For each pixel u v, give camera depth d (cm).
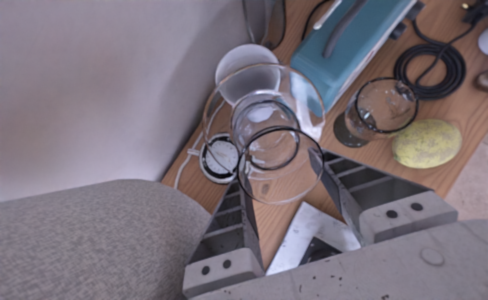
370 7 29.4
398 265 7.8
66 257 9.4
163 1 26.6
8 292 7.5
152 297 10.5
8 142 21.3
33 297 7.7
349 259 8.5
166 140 43.9
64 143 26.0
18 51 18.3
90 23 21.4
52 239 9.9
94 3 20.8
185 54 34.9
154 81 32.5
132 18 24.6
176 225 15.8
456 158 37.6
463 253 7.5
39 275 8.3
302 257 37.6
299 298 7.9
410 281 7.3
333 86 29.3
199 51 37.4
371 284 7.6
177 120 43.3
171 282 11.9
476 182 116.7
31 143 23.0
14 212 11.1
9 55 18.0
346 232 37.3
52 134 24.2
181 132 47.1
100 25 22.3
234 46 45.9
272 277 8.9
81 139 27.6
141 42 27.2
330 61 29.2
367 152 40.2
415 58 41.3
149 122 36.6
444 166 37.8
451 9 41.7
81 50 22.1
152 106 35.1
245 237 11.5
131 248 11.8
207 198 44.0
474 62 39.5
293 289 8.2
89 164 30.8
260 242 41.0
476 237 7.8
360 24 29.3
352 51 28.9
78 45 21.6
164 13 27.6
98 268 9.8
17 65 18.7
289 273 8.8
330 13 28.6
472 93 38.8
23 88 19.9
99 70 24.7
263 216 41.6
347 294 7.6
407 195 11.4
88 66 23.4
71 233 10.7
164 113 38.7
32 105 21.2
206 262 11.0
